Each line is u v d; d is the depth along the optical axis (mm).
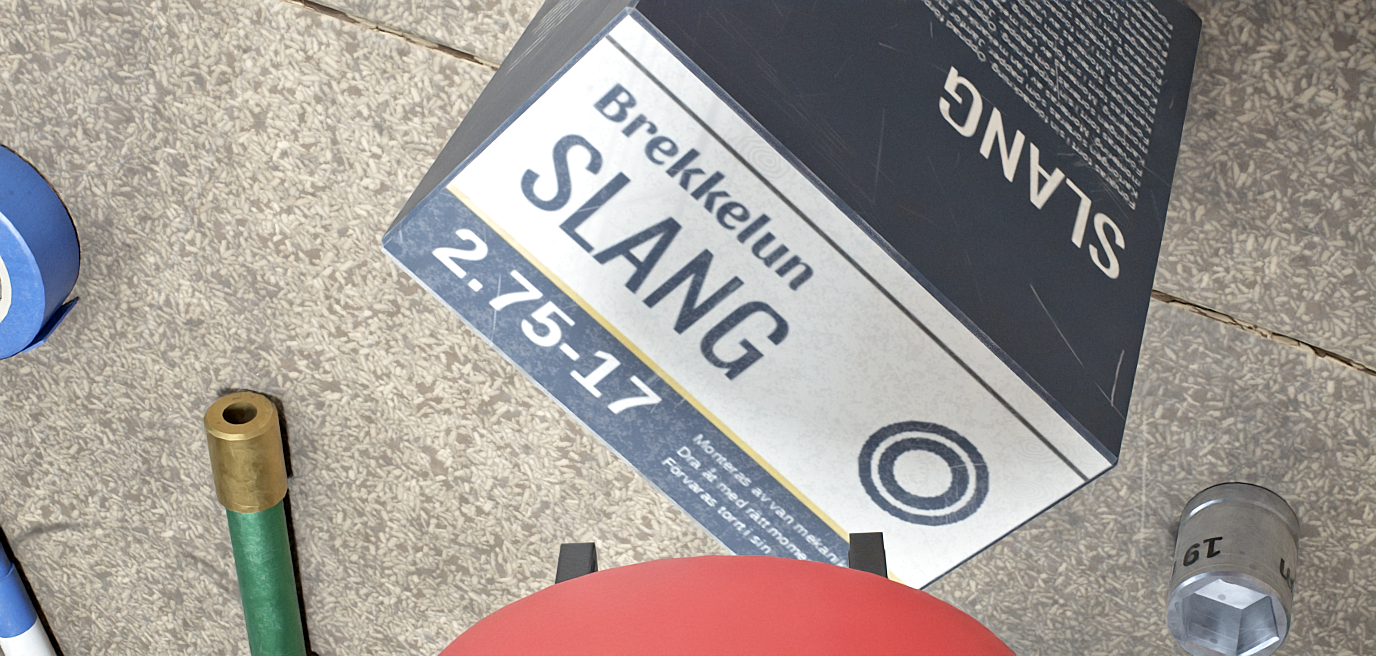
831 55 330
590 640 229
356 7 479
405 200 506
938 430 329
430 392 537
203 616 606
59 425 578
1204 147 445
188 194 522
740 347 330
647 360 336
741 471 344
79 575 610
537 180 323
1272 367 470
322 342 537
